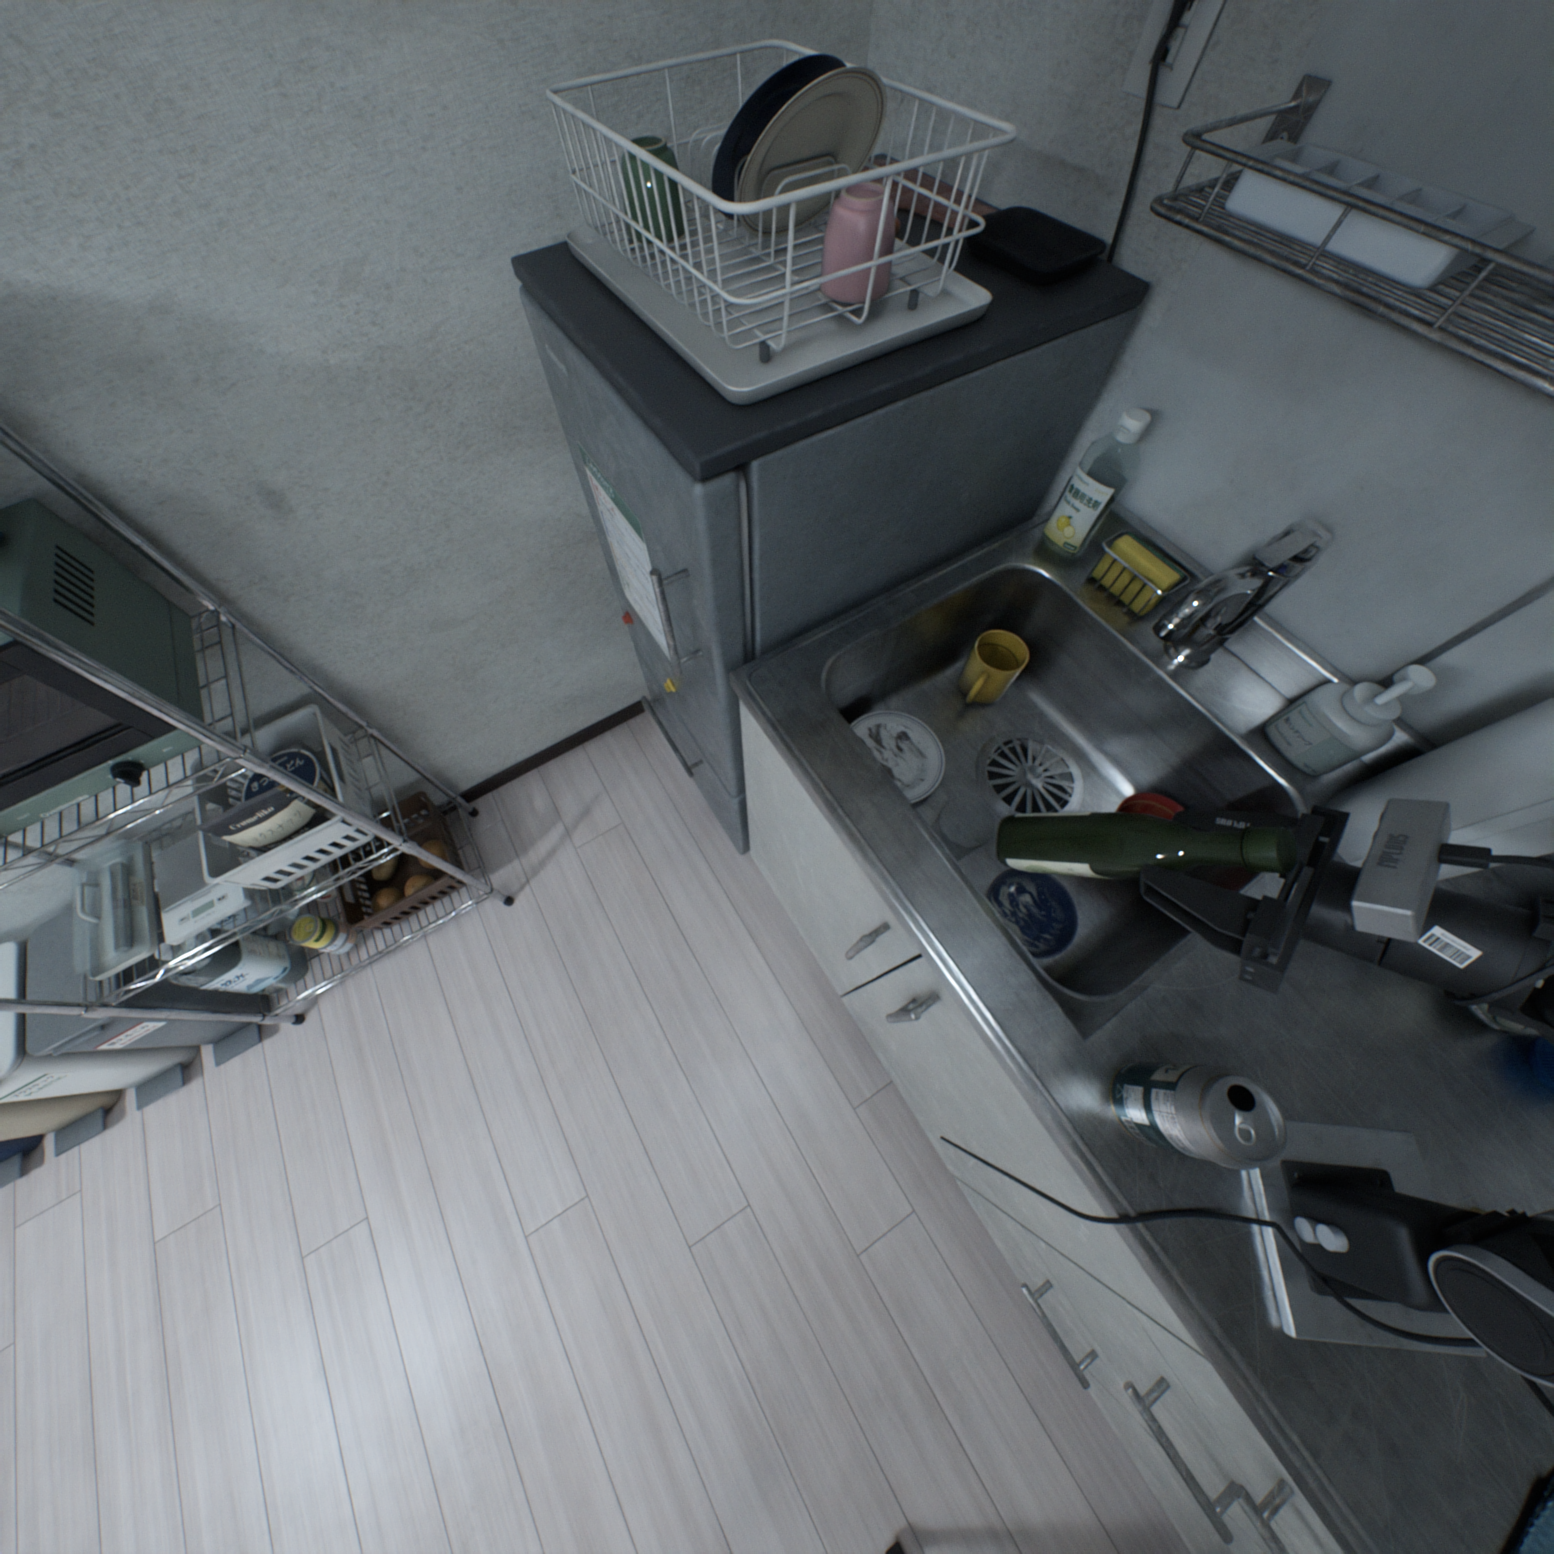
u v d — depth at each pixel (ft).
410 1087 4.071
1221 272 1.733
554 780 5.193
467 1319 3.453
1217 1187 1.451
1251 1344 1.304
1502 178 1.215
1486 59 1.158
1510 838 1.438
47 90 1.460
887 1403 3.219
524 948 4.512
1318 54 1.353
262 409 2.251
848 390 1.586
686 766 3.864
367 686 3.584
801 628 2.391
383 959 4.499
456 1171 3.824
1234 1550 2.033
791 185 1.737
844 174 1.754
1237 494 1.998
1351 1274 1.231
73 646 1.766
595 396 1.919
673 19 1.998
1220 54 1.509
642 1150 3.858
